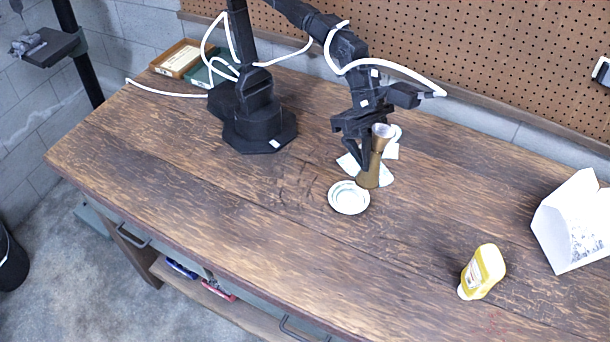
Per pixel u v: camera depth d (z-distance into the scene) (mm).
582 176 762
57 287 1620
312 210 885
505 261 787
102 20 1596
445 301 729
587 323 668
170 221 857
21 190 1821
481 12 833
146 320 1551
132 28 1530
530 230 839
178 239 825
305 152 1008
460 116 1081
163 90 1193
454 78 992
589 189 806
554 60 809
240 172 961
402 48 1010
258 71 933
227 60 1295
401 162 987
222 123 1084
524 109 941
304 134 1054
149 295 1634
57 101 1882
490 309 712
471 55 922
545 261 781
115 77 1875
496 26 836
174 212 875
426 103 1111
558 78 832
